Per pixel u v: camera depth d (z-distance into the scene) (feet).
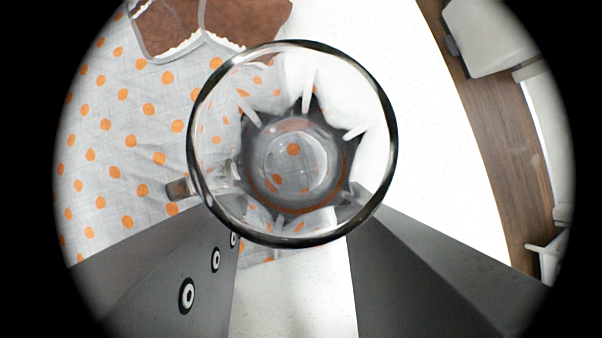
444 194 0.600
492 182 3.774
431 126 0.597
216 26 0.508
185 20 0.499
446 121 0.600
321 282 0.576
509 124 3.804
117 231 0.531
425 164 0.596
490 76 3.774
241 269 0.560
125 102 0.531
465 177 0.605
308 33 0.571
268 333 0.566
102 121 0.526
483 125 3.758
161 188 0.540
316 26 0.573
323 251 0.576
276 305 0.567
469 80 3.737
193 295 0.169
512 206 3.813
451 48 3.508
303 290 0.572
